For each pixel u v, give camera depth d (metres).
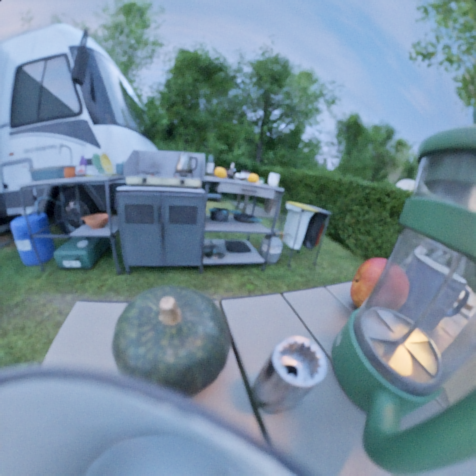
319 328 0.140
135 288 1.077
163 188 1.041
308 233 1.770
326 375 0.095
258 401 0.073
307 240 1.804
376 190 1.963
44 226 0.977
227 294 1.209
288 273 1.609
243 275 1.483
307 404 0.076
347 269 1.893
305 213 1.539
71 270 1.042
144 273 1.249
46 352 0.451
